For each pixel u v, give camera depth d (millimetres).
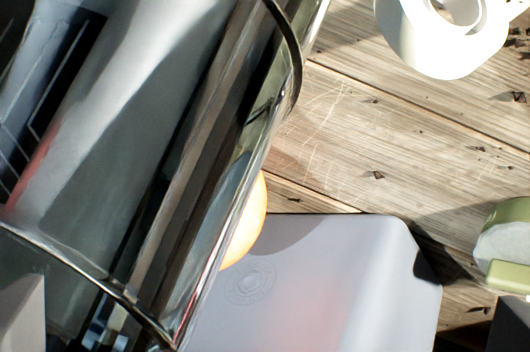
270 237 664
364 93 562
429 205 625
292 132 611
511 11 475
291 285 631
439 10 494
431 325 660
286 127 609
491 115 542
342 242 637
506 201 591
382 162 606
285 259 646
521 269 588
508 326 96
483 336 727
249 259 659
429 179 604
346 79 559
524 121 537
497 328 98
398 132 579
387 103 562
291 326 610
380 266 613
